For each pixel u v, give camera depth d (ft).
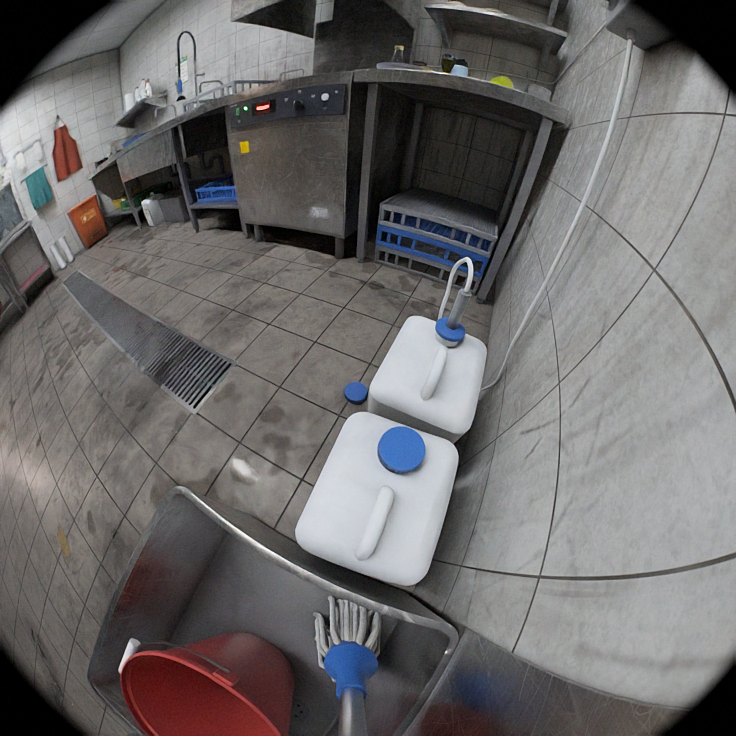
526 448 1.064
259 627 1.045
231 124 2.155
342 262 3.717
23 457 1.186
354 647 0.680
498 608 0.599
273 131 2.214
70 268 4.150
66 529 1.056
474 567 0.940
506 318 2.405
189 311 2.905
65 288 3.438
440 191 4.059
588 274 0.906
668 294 0.378
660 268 0.409
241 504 1.712
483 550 0.961
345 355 2.648
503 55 1.433
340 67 2.300
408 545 0.907
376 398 1.404
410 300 3.277
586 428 0.673
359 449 1.138
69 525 1.099
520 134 2.542
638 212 0.495
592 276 0.864
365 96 1.862
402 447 1.082
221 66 2.284
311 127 2.095
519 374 1.539
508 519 0.912
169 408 2.090
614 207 0.667
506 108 1.754
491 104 1.812
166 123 2.140
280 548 0.962
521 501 0.889
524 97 1.131
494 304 3.361
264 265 3.584
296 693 0.760
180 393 2.210
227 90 1.844
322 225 3.253
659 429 0.352
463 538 1.243
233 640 0.810
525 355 1.541
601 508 0.452
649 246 0.456
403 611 0.708
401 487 1.051
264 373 2.437
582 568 0.396
